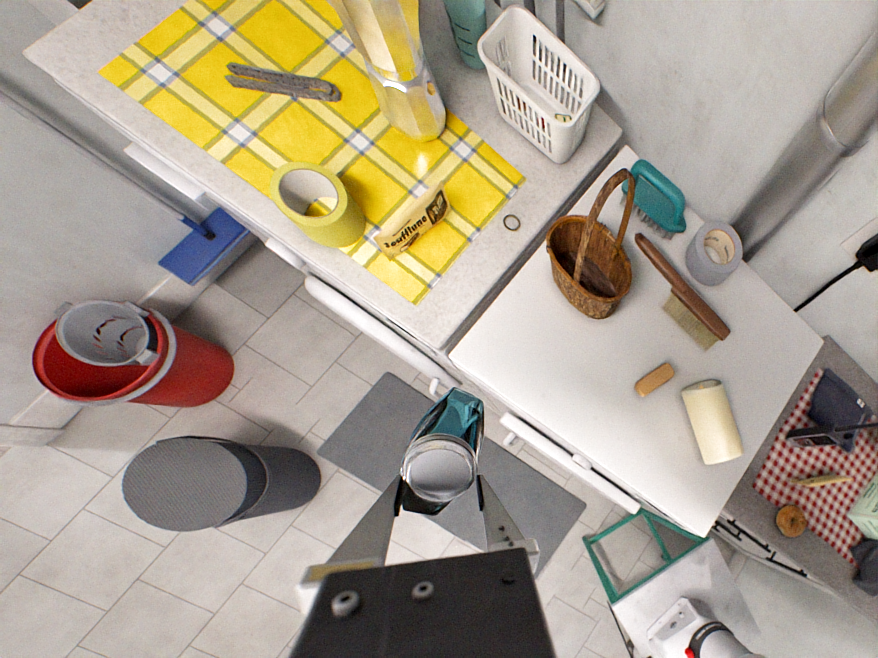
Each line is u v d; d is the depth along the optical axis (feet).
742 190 2.201
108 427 3.724
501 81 1.636
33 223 2.706
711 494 2.209
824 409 2.654
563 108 1.914
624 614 2.676
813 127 1.535
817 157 1.587
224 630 3.988
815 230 2.150
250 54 1.560
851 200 1.900
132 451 3.776
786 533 2.524
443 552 4.632
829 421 2.658
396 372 4.487
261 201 1.571
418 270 1.745
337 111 1.650
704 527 2.194
